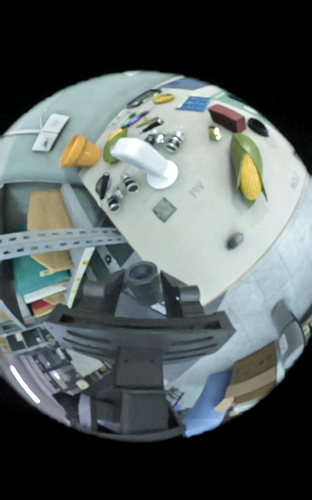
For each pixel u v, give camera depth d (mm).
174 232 244
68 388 2032
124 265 747
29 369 1486
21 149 143
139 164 159
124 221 316
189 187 209
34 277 326
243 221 162
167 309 132
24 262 327
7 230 354
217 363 845
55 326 65
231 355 756
